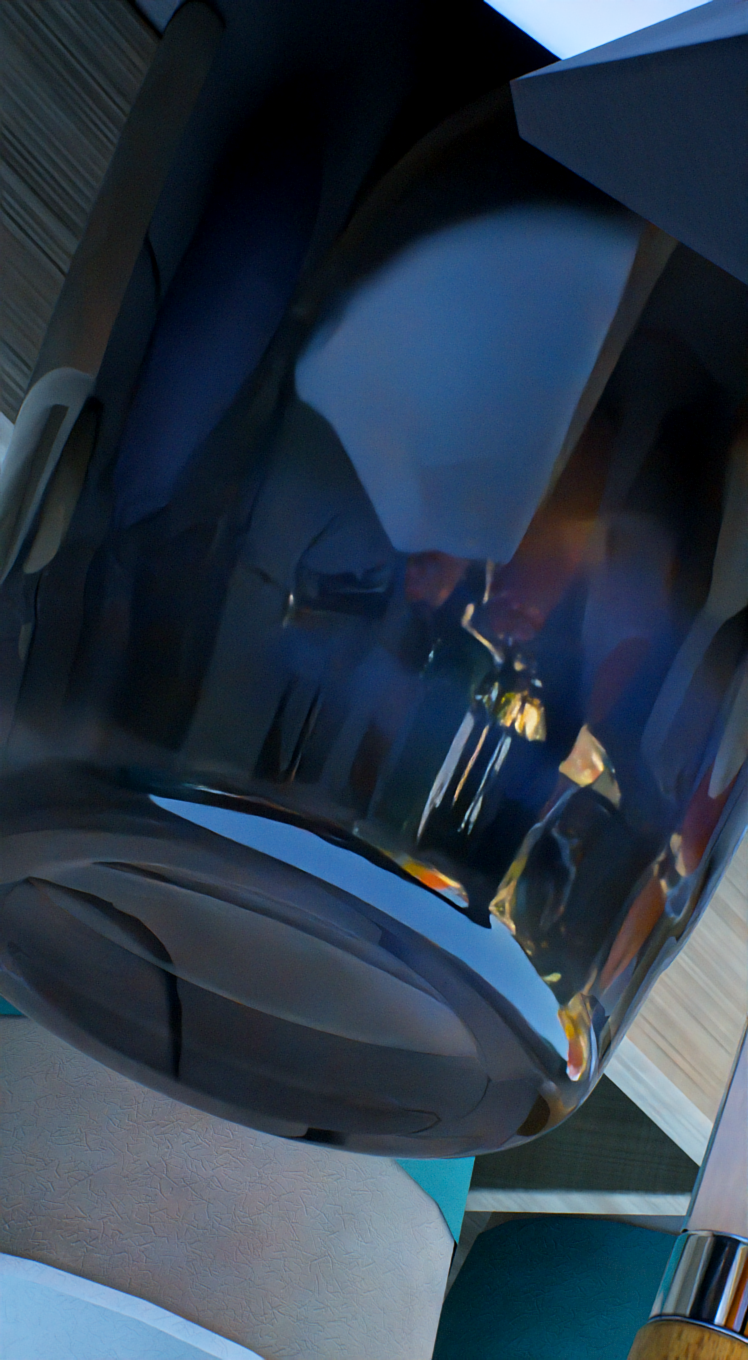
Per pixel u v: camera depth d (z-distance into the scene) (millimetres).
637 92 80
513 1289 483
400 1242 405
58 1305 455
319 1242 394
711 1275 353
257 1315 385
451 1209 418
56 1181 388
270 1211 392
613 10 264
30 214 342
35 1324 454
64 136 346
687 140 78
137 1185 388
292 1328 388
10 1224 385
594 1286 477
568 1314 475
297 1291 390
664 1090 414
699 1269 354
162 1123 393
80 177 347
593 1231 484
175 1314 379
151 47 357
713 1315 351
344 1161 401
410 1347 405
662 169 80
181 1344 456
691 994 418
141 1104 394
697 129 77
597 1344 471
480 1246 500
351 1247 397
